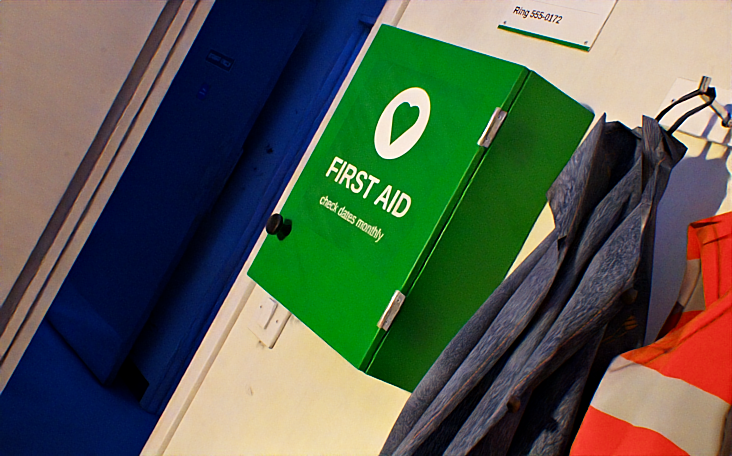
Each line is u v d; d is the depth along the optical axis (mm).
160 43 2631
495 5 1609
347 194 1456
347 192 1458
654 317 1180
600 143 1140
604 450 949
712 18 1285
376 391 1475
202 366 1808
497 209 1330
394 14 1783
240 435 1674
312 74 5028
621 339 1148
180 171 5189
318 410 1554
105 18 2507
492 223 1333
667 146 1109
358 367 1300
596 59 1403
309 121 4935
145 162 5440
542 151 1338
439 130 1358
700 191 1200
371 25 4854
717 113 1176
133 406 4959
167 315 5175
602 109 1360
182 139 5277
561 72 1443
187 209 5033
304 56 5150
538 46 1499
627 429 948
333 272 1412
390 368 1323
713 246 988
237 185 5157
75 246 2688
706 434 933
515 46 1537
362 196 1428
